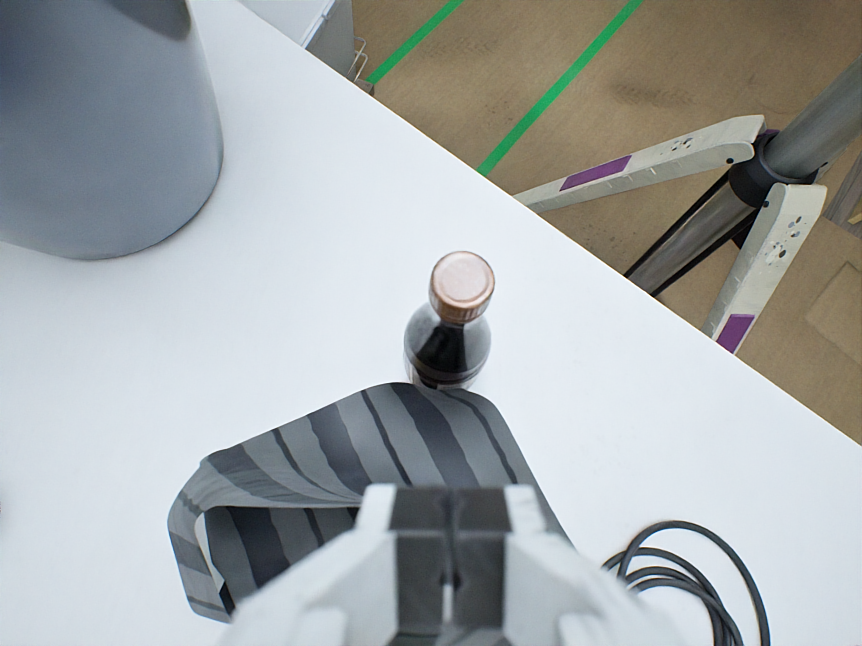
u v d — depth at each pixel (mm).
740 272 734
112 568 351
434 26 1564
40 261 419
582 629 55
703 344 415
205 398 389
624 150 1445
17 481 367
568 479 379
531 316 418
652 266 1004
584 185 913
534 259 434
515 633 76
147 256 424
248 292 417
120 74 269
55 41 229
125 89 278
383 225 439
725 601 356
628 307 423
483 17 1582
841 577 364
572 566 67
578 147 1443
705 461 386
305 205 443
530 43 1556
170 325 406
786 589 360
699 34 1587
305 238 433
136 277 418
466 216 444
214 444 379
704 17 1610
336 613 58
